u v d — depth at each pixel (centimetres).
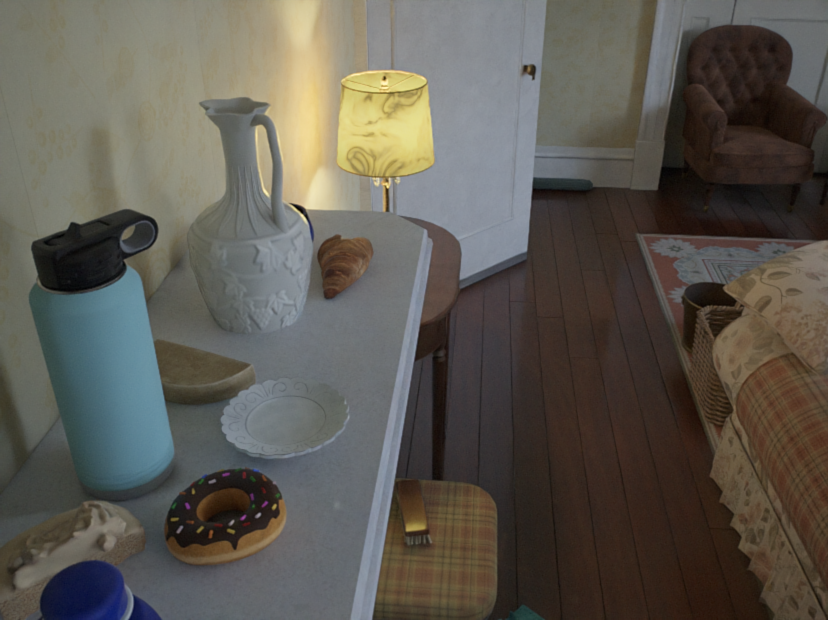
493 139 349.9
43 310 64.1
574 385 307.8
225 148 92.1
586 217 447.6
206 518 70.3
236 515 72.6
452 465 268.0
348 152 196.0
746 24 468.7
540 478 262.4
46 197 80.7
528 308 359.2
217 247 92.9
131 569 67.1
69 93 84.2
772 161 428.3
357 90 187.9
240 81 142.9
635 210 456.4
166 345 92.2
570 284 379.0
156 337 99.0
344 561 67.9
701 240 420.3
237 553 66.4
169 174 112.4
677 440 279.2
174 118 113.3
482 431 283.6
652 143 469.0
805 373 200.2
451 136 331.5
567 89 462.9
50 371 68.0
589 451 274.1
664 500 253.4
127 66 97.6
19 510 73.0
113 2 93.1
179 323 101.9
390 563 182.2
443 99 320.4
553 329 343.6
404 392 92.3
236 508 71.8
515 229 385.3
